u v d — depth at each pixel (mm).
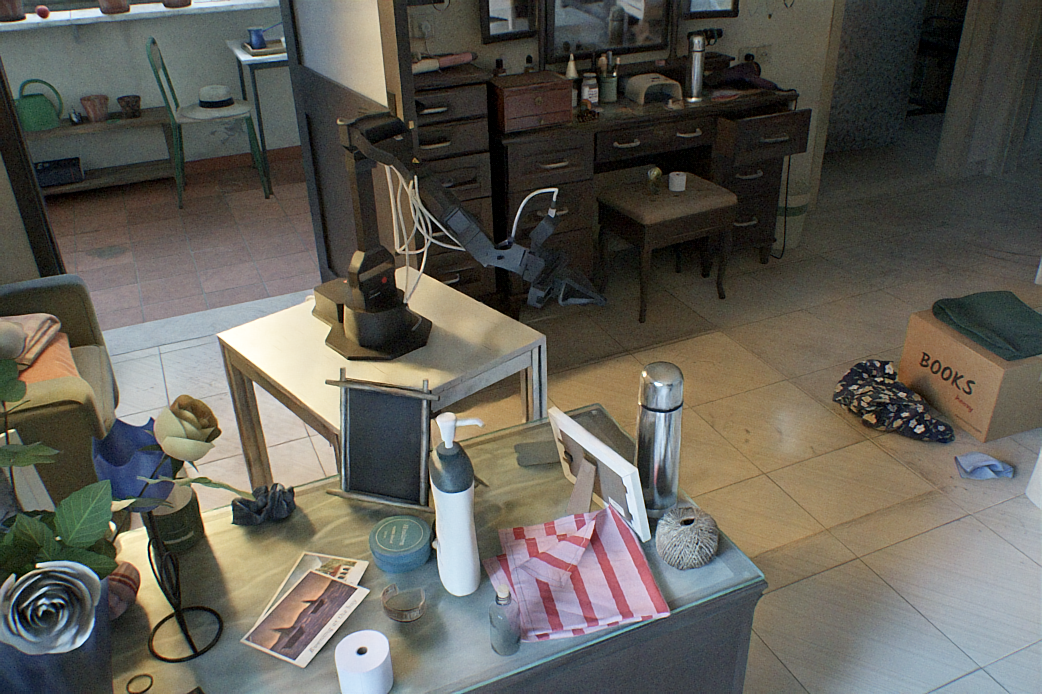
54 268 3197
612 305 3700
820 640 2147
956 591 2273
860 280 3844
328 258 3497
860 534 2465
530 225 3408
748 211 3822
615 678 1221
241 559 1327
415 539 1289
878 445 2818
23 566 796
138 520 2593
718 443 2848
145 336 3563
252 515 1371
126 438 1077
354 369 1703
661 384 1256
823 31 4119
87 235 4518
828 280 3853
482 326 1840
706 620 1248
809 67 4177
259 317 3681
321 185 3331
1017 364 2703
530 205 3374
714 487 2657
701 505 2588
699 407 3030
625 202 3444
